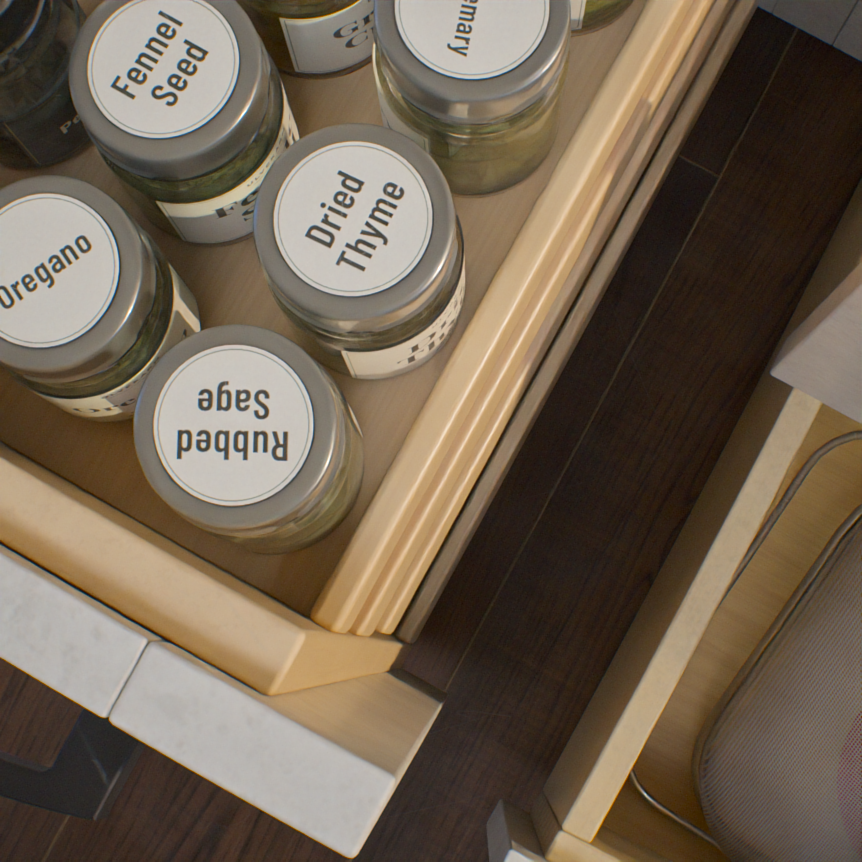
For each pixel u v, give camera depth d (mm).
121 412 449
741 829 1000
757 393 1020
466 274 477
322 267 390
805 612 925
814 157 1240
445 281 404
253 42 399
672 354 1218
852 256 874
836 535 935
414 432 448
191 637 365
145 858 1166
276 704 360
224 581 387
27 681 1186
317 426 385
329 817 343
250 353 387
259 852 1166
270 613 367
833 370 705
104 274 390
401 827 1168
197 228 452
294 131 457
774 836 901
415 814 1169
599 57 487
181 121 396
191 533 467
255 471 383
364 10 443
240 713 346
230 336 388
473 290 477
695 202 1235
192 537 467
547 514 1201
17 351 388
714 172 1238
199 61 398
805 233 1231
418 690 849
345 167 393
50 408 473
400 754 406
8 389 473
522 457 1207
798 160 1239
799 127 1243
